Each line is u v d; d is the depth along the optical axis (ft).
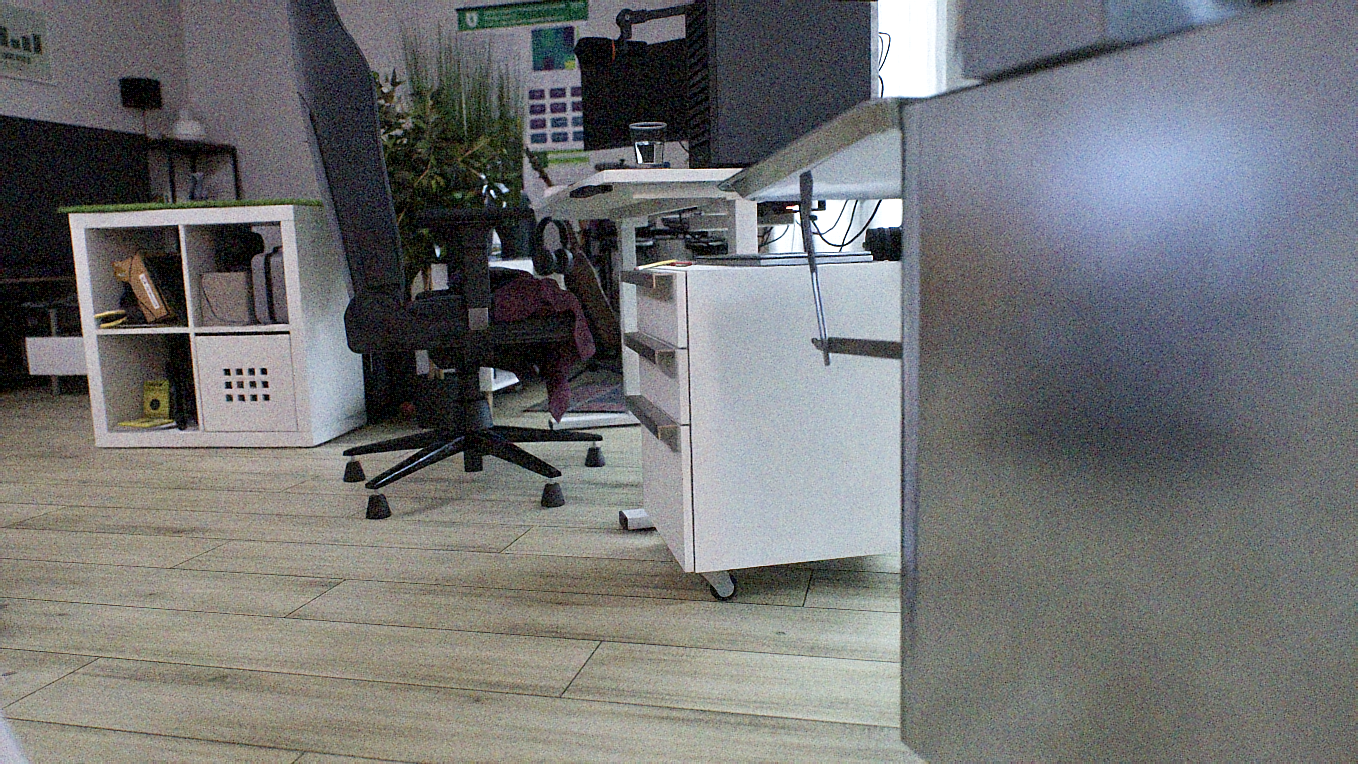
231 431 10.212
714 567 5.213
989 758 2.729
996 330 2.559
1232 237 1.877
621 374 14.597
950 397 2.772
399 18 19.200
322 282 10.294
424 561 6.249
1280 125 1.767
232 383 10.092
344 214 7.082
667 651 4.743
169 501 8.021
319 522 7.245
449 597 5.581
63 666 4.786
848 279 5.161
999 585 2.629
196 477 8.880
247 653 4.875
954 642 2.845
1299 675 1.815
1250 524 1.888
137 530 7.180
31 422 12.299
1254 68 1.806
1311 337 1.742
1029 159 2.392
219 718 4.192
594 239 17.182
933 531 2.903
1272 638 1.862
